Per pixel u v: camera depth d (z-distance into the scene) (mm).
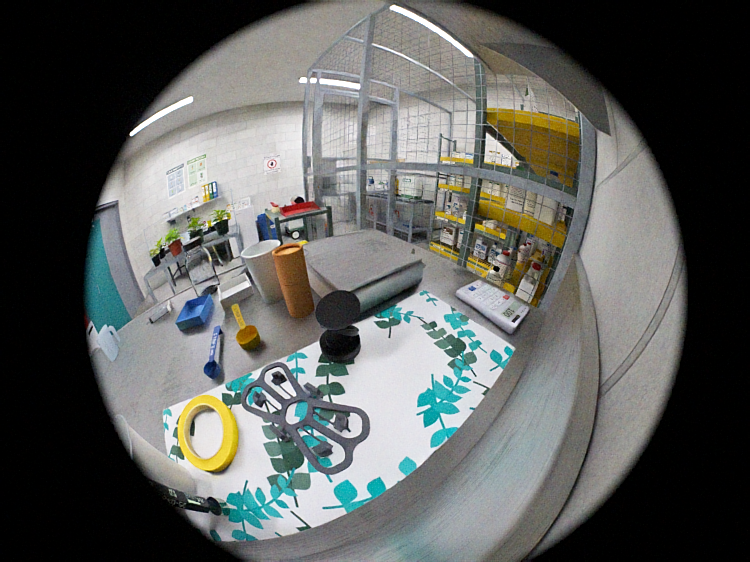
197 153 1488
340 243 613
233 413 155
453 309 346
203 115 1037
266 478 103
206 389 169
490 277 836
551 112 882
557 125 253
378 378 228
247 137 2028
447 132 2233
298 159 2969
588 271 172
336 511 90
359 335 266
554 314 218
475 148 524
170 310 278
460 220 2413
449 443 158
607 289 89
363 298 314
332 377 225
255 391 178
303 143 1261
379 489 115
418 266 385
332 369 235
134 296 1195
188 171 1544
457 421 177
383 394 210
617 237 79
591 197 211
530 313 342
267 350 251
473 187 613
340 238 655
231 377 199
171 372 162
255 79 897
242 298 347
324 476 122
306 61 905
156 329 222
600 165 128
